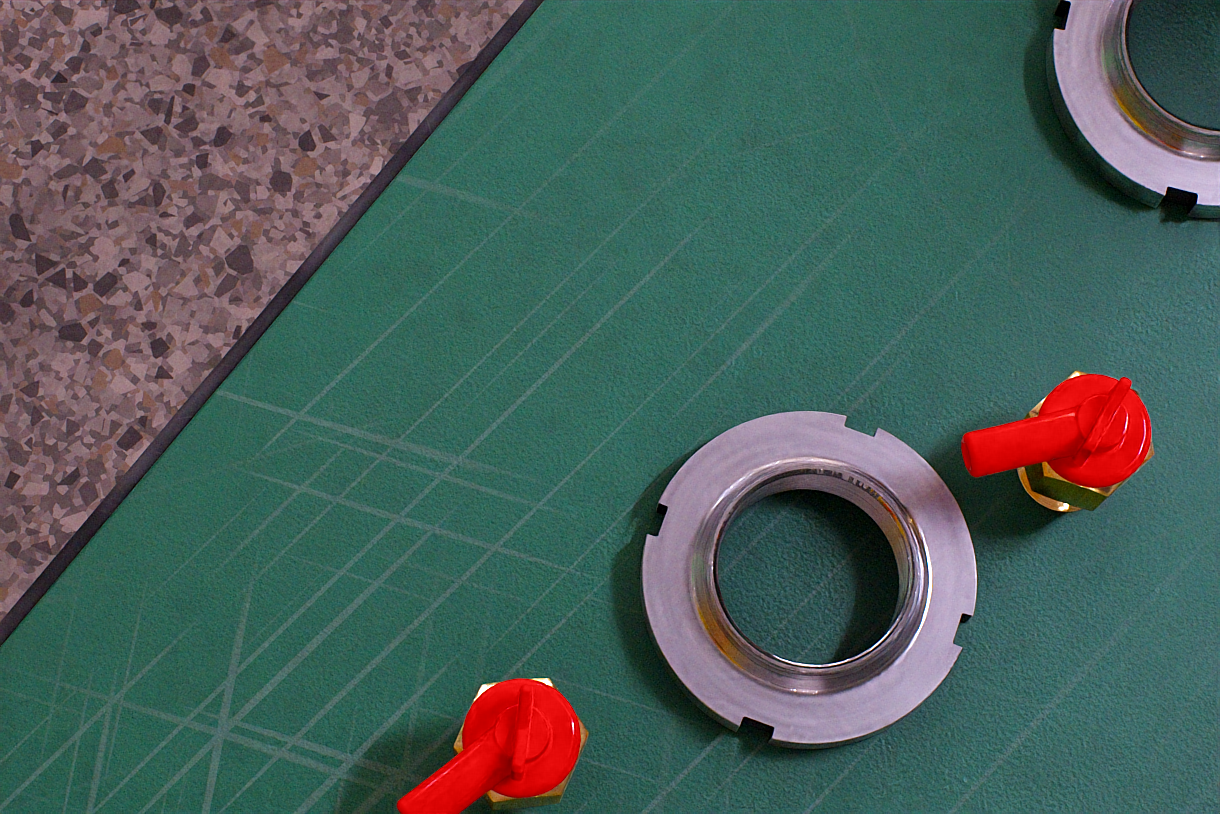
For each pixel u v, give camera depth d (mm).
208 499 498
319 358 505
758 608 498
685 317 509
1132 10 513
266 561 496
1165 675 498
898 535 491
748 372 508
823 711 486
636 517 501
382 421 503
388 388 504
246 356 505
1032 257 515
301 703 491
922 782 492
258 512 498
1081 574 502
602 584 498
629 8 523
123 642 492
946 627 491
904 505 495
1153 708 497
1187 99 523
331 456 501
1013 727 495
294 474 500
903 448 498
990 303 512
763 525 501
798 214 515
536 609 496
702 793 490
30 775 486
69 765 486
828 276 512
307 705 491
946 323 511
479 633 495
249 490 499
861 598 499
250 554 496
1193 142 510
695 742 492
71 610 493
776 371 508
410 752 489
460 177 514
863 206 516
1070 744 494
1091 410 473
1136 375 510
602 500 501
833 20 524
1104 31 517
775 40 522
